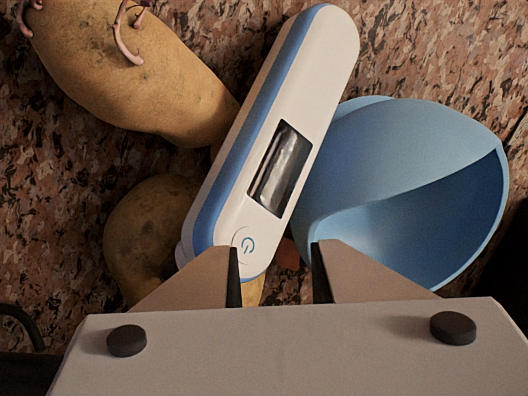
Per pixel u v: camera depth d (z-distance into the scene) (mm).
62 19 213
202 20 278
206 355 78
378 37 305
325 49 257
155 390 72
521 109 349
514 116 350
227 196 223
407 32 308
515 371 68
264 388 70
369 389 68
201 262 139
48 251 310
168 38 228
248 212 224
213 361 76
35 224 301
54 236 307
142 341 80
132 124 235
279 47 263
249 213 225
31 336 302
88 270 322
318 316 84
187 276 133
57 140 285
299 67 248
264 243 227
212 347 79
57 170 292
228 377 73
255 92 255
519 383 67
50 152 287
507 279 380
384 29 304
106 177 300
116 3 219
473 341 74
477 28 318
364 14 297
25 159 285
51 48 217
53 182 294
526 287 366
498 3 314
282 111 240
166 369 76
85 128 286
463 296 408
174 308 119
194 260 141
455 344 74
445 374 69
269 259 229
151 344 81
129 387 73
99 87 220
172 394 71
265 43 291
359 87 315
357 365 73
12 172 286
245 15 282
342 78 261
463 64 325
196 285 128
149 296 125
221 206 221
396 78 318
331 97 256
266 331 81
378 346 76
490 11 315
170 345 81
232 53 288
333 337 79
